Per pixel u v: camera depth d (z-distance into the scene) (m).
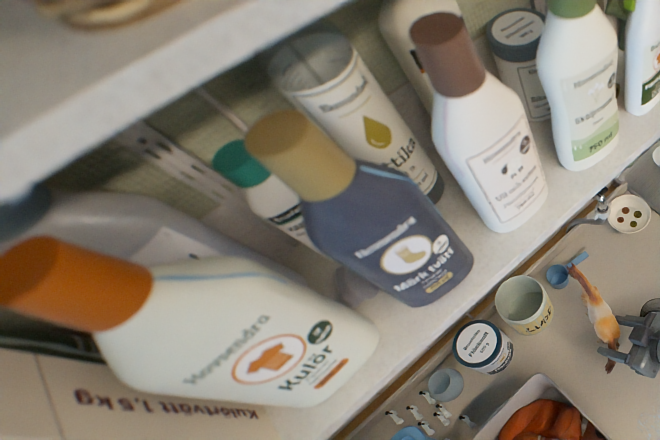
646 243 1.026
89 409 0.264
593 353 0.910
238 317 0.286
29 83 0.148
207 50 0.167
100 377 0.288
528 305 0.949
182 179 0.364
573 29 0.373
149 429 0.292
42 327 0.355
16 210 0.245
